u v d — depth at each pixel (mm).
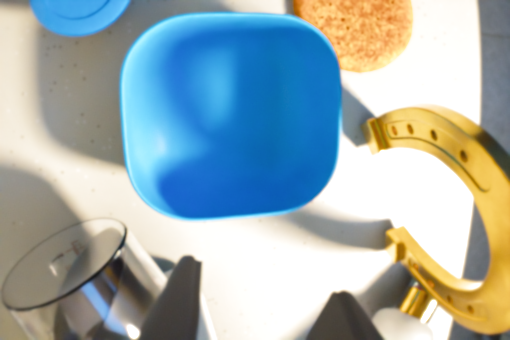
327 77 205
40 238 228
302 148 233
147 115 213
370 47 231
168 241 246
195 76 219
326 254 274
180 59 213
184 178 228
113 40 208
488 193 159
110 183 229
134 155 199
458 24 251
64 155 219
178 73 216
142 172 207
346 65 234
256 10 221
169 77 215
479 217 1459
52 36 200
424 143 197
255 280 267
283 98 231
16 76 200
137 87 203
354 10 223
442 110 180
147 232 242
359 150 258
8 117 205
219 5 216
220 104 226
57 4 163
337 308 59
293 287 275
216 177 232
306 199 210
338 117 200
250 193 227
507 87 1336
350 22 225
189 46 210
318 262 274
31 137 212
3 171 212
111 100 217
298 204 209
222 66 220
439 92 261
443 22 248
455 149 175
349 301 59
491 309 178
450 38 252
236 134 233
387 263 288
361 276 286
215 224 250
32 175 217
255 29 206
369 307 296
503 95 1340
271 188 230
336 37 226
